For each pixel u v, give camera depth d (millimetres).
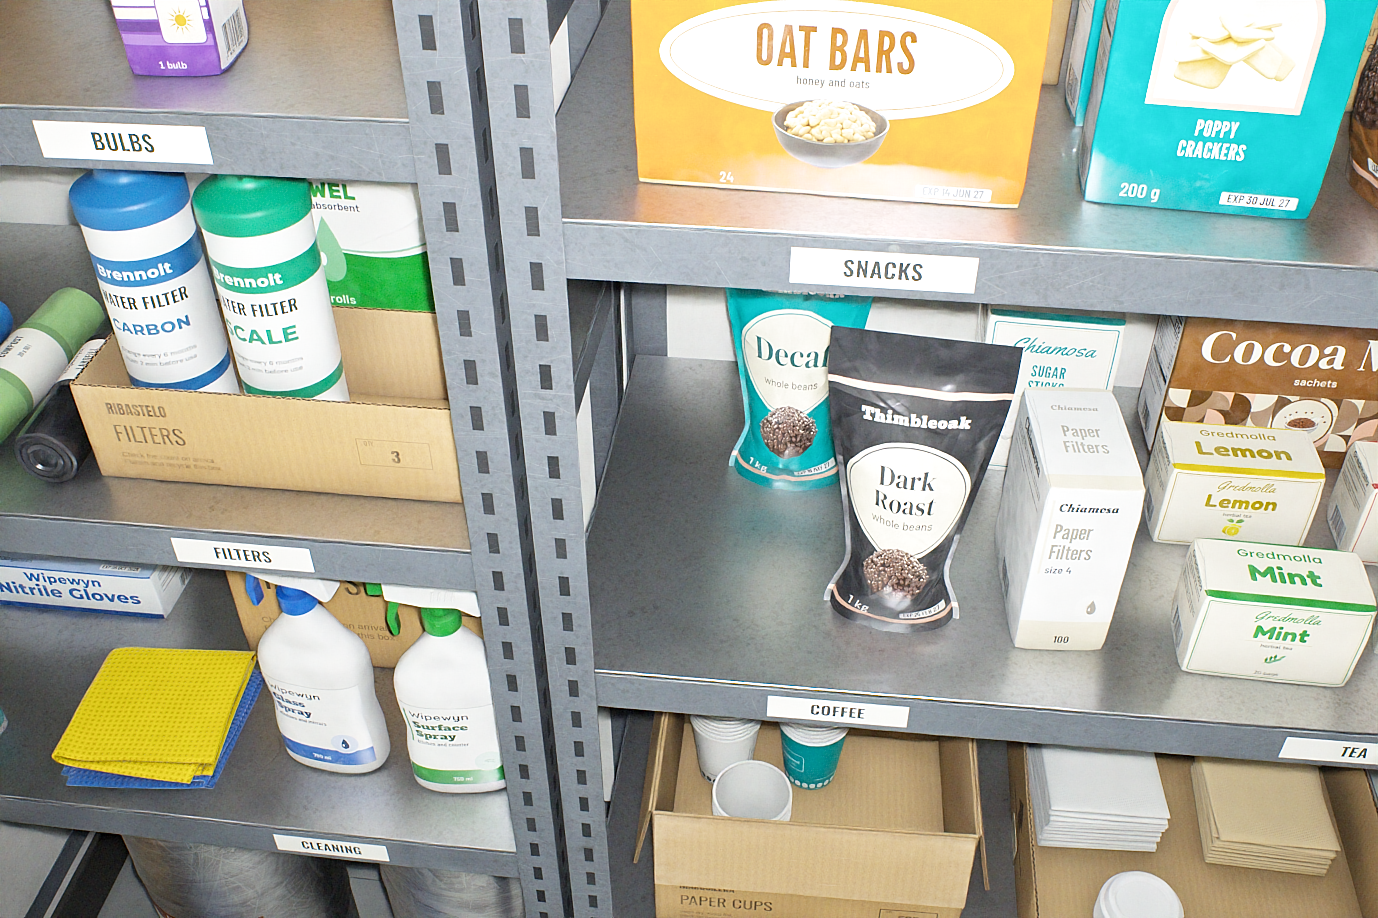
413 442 974
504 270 847
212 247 925
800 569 1126
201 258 978
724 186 813
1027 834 1309
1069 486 949
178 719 1285
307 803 1247
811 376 1123
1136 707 1006
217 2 790
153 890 1548
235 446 997
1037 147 862
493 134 749
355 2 904
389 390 1108
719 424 1285
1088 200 803
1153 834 1362
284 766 1281
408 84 735
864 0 728
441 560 974
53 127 779
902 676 1031
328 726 1228
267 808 1242
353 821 1232
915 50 741
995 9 720
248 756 1290
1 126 783
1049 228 777
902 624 1060
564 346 837
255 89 789
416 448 978
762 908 1286
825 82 760
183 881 1503
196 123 768
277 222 909
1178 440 1129
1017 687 1022
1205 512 1123
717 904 1289
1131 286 768
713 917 1304
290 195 915
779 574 1121
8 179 1350
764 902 1279
